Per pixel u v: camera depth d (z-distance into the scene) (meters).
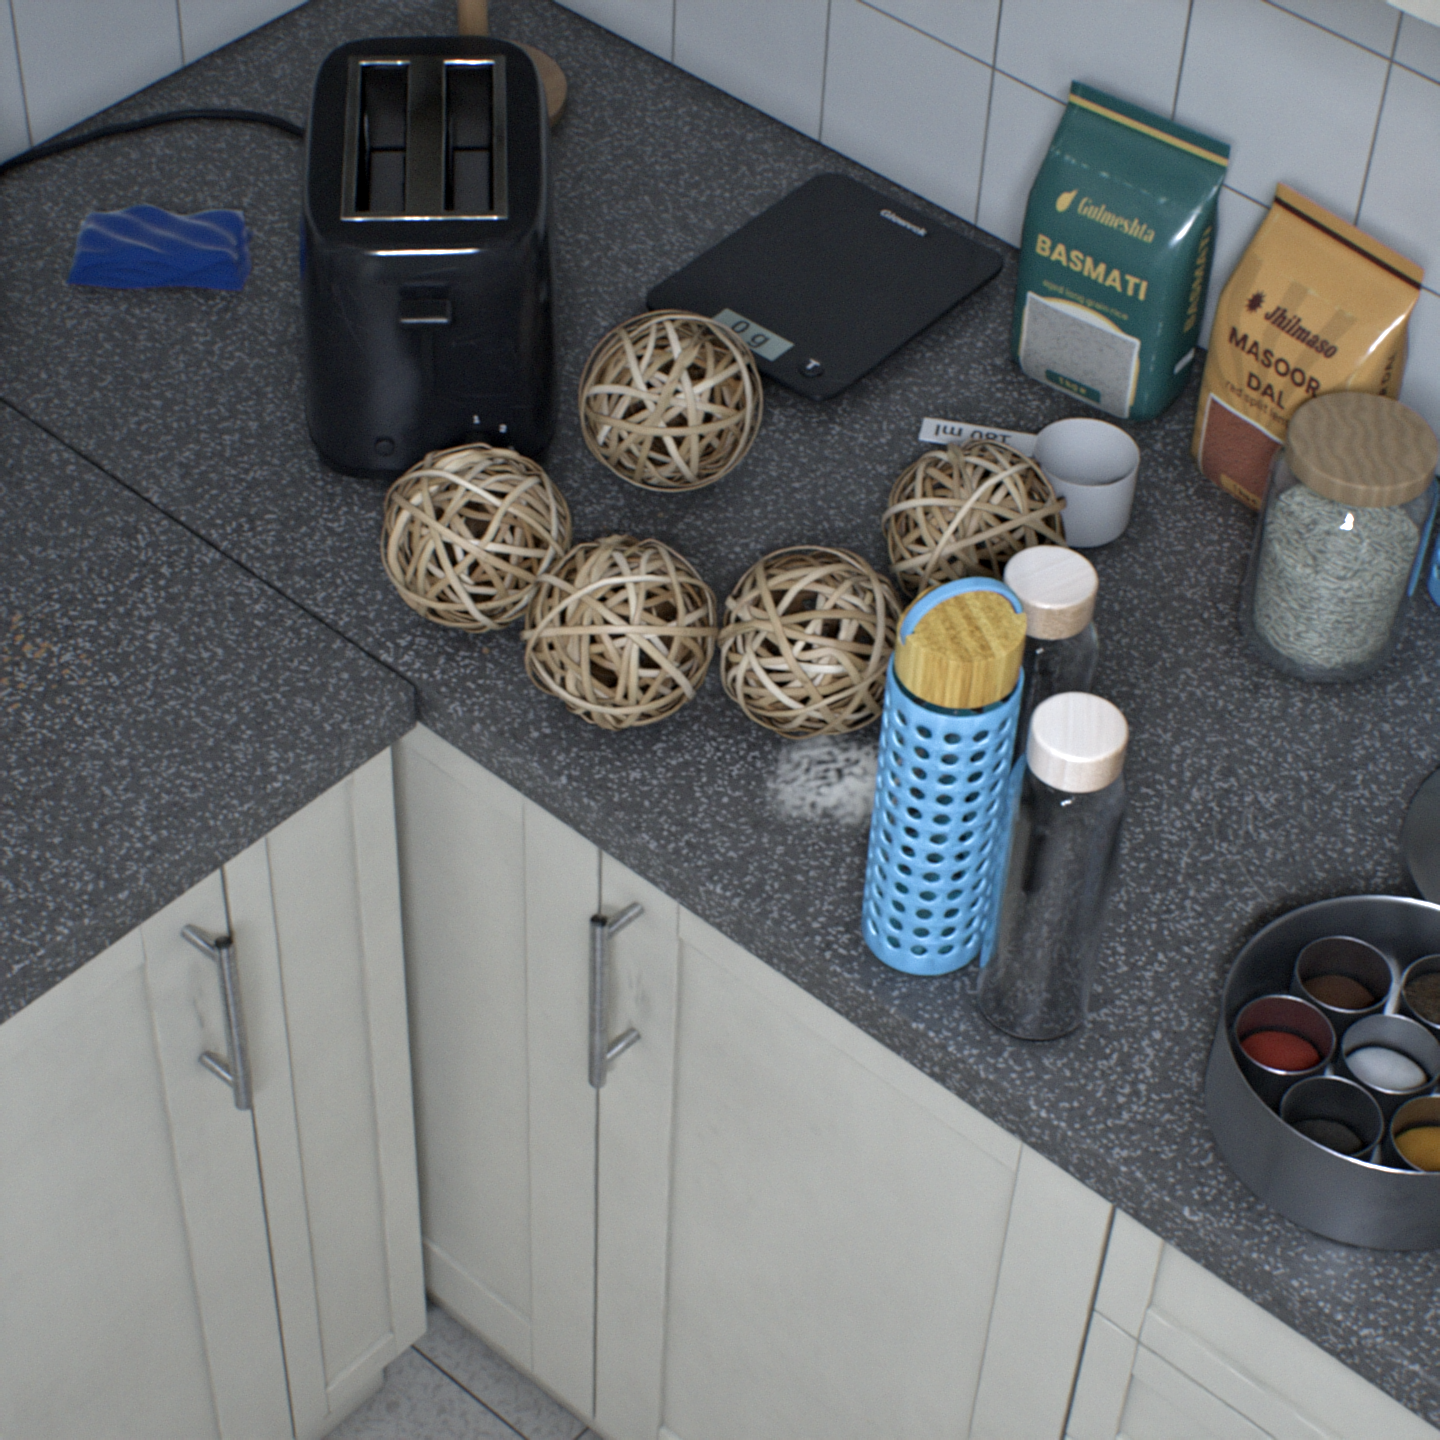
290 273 2.216
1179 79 2.070
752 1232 2.097
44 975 1.788
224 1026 1.953
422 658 1.950
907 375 2.161
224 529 2.026
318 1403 2.409
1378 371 1.956
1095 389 2.131
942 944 1.763
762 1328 2.165
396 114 2.102
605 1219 2.226
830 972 1.790
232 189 2.283
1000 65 2.175
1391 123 1.969
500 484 1.899
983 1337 1.963
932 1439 2.084
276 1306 2.282
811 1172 1.997
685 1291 2.215
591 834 1.890
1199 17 2.029
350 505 2.047
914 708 1.635
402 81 2.083
